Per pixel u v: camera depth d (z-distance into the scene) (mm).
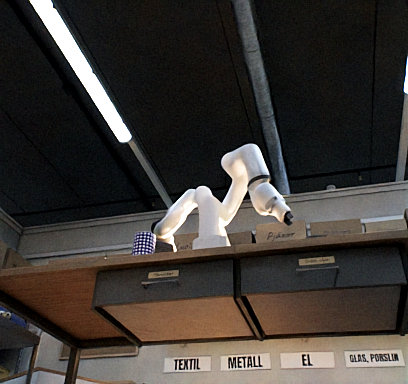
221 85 4526
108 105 3761
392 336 3621
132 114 4895
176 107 4789
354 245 1527
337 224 3926
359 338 3674
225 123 4960
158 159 5500
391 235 1488
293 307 1641
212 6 3837
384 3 3780
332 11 3845
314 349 3717
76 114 4925
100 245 4814
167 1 3814
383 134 5026
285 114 4822
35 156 5532
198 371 3861
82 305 2048
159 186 4801
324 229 3929
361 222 4153
